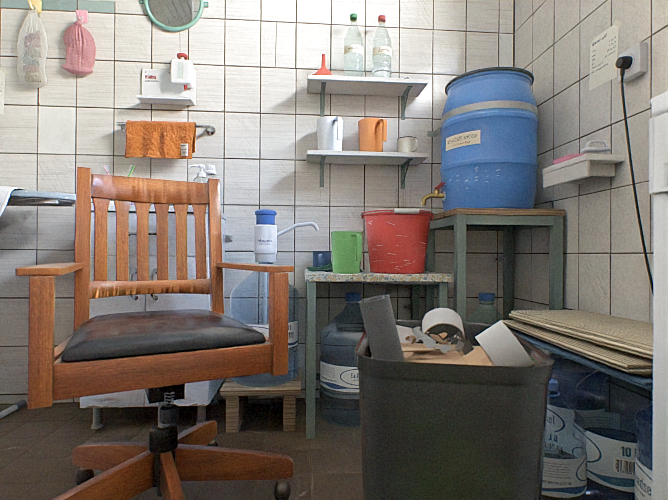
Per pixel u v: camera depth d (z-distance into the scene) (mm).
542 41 1769
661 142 579
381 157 1806
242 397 1657
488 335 695
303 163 1930
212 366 962
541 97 1773
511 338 671
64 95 1848
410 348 757
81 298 1216
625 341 923
